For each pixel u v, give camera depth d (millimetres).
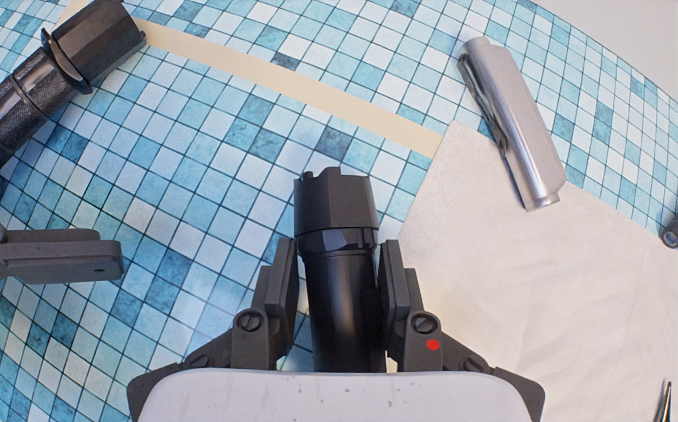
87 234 102
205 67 189
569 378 176
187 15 194
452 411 76
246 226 176
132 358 158
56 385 149
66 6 189
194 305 166
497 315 179
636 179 205
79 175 171
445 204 187
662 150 213
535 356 176
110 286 163
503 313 179
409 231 182
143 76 185
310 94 191
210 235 173
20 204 164
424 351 107
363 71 197
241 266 172
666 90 221
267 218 177
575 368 177
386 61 200
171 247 170
